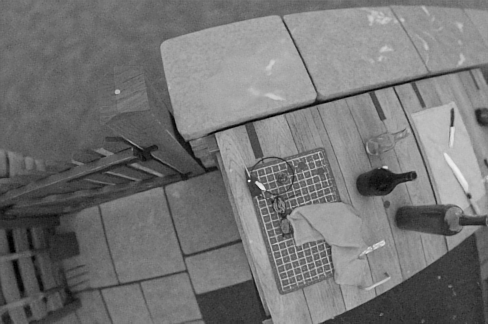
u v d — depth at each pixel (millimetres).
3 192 638
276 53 850
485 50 949
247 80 821
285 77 829
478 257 1511
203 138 906
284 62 842
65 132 1666
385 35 901
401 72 862
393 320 1407
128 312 1378
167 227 1521
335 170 794
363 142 819
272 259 724
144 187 1320
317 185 778
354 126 830
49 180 664
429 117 855
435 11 975
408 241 746
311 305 696
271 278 713
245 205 761
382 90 869
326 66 847
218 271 1472
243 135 809
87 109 1712
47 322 981
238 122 820
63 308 1169
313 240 720
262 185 749
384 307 1432
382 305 1435
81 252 1450
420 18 949
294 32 875
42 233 1264
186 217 1540
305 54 854
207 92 807
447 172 806
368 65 858
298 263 723
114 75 493
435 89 889
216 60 835
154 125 615
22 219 1115
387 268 725
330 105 844
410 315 1412
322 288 709
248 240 738
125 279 1430
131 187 1155
